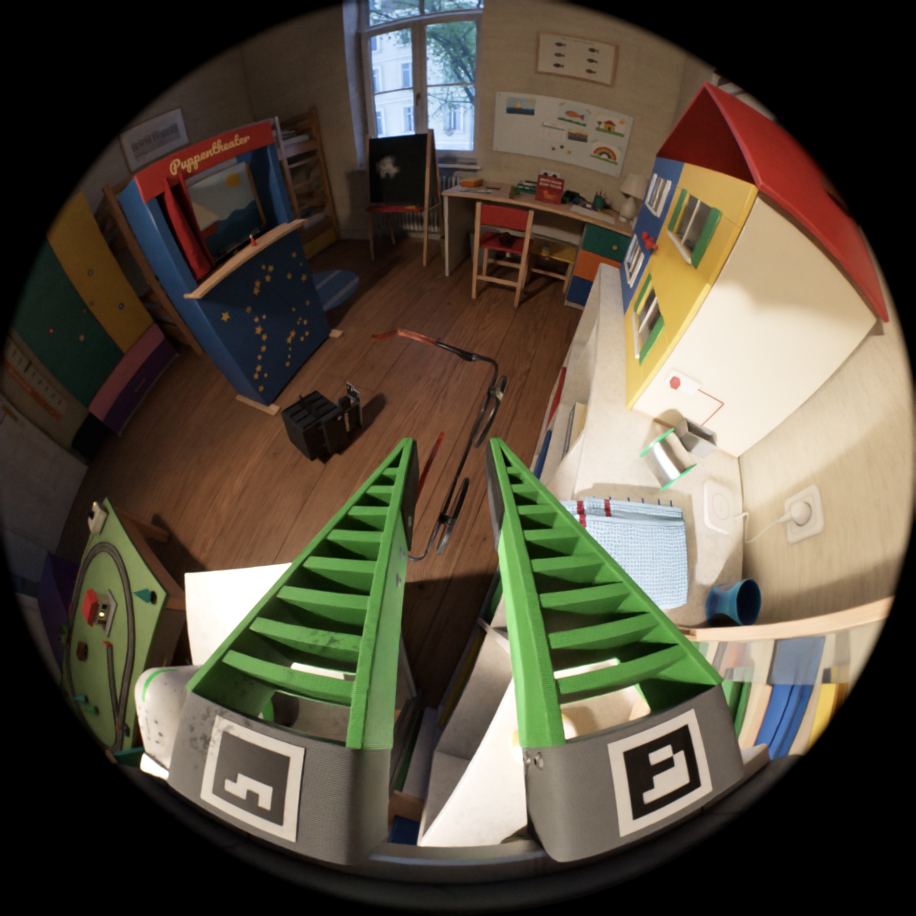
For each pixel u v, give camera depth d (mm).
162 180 345
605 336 580
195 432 1393
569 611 52
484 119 1251
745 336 251
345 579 59
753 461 399
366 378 1554
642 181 1131
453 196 1565
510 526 69
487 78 911
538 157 1425
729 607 255
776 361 241
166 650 544
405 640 950
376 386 1525
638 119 826
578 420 827
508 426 1405
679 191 293
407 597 1033
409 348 1667
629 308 584
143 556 670
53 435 841
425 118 1415
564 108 981
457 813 178
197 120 723
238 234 944
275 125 1075
